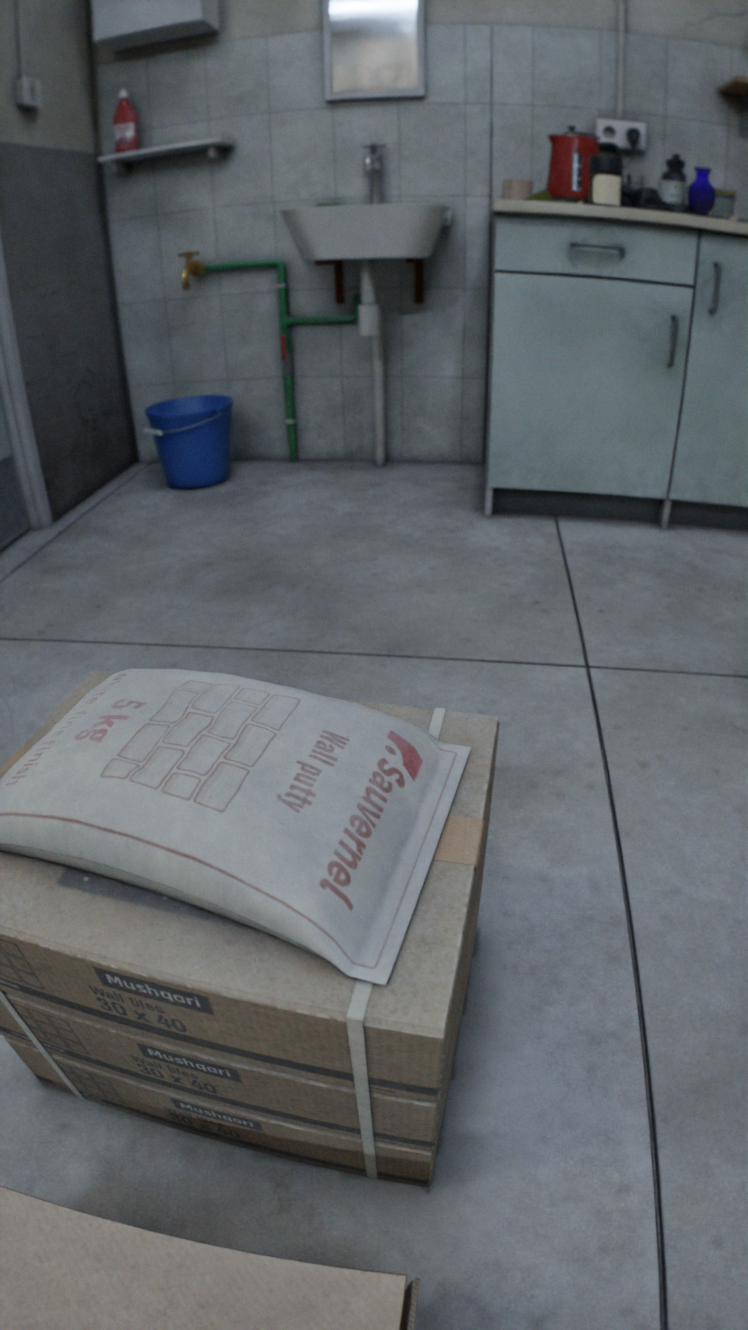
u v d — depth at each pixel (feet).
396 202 6.274
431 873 1.614
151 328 7.287
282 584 5.304
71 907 1.519
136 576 5.514
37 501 6.421
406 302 6.882
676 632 4.653
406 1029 1.299
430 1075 1.395
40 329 5.905
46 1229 1.123
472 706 3.990
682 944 2.627
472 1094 2.166
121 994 1.490
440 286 6.742
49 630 4.824
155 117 5.877
